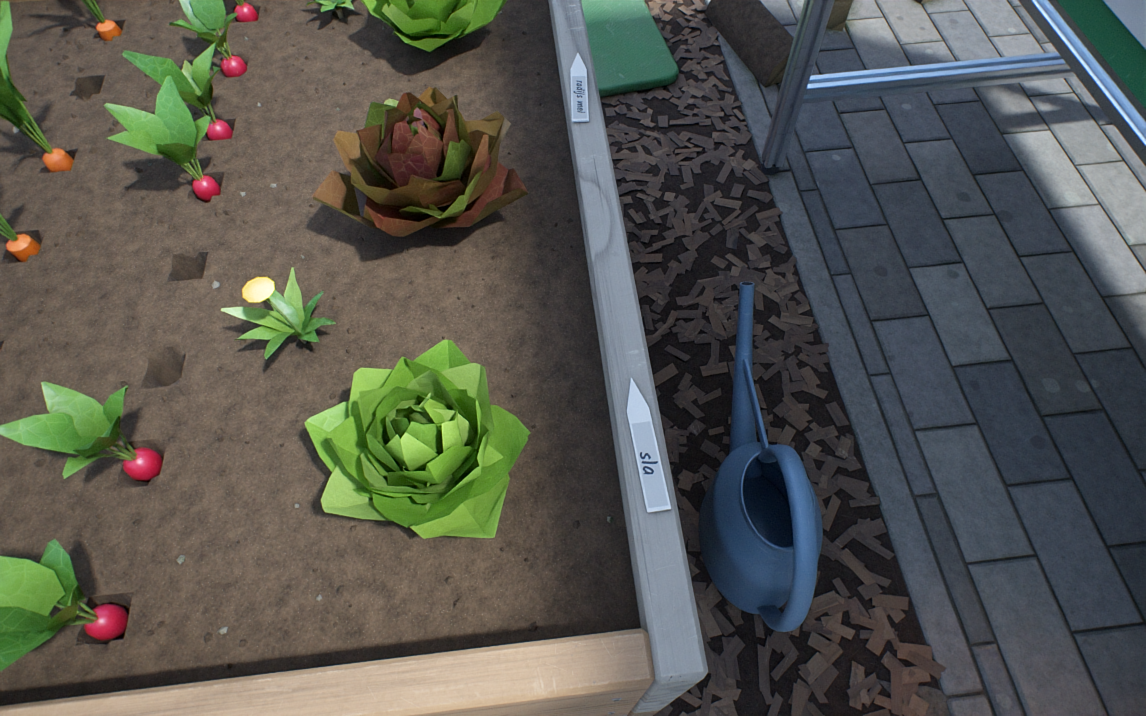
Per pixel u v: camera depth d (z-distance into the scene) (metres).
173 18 0.956
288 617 0.544
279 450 0.620
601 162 0.713
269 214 0.766
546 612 0.545
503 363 0.661
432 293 0.706
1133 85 0.548
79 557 0.574
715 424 1.168
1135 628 0.989
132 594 0.556
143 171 0.806
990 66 1.299
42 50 0.925
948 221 1.386
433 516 0.523
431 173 0.669
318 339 0.639
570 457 0.611
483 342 0.673
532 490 0.596
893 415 1.167
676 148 1.512
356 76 0.884
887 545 1.058
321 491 0.599
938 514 1.078
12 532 0.585
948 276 1.316
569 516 0.584
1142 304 1.275
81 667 0.528
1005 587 1.020
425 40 0.823
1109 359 1.217
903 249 1.352
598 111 0.754
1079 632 0.991
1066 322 1.258
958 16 1.733
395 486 0.550
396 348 0.672
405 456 0.512
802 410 1.175
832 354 1.231
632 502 0.527
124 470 0.618
